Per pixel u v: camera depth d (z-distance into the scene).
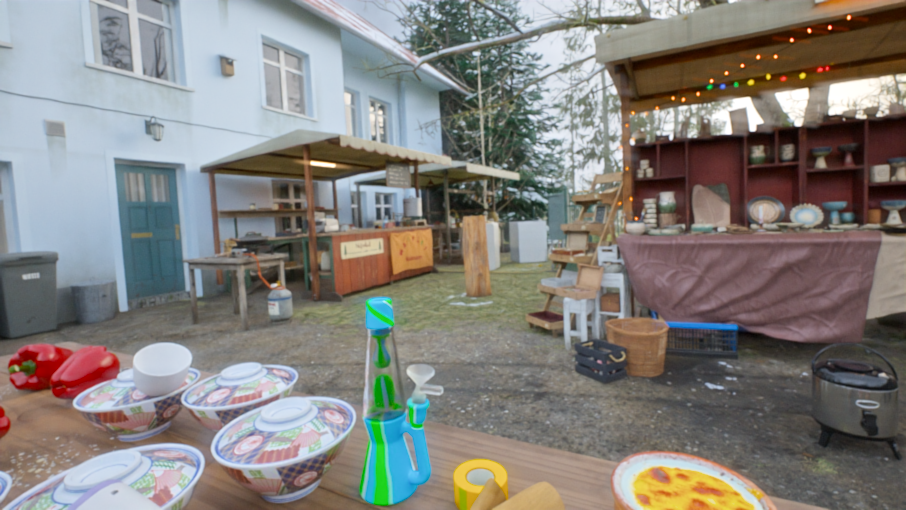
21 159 4.648
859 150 2.919
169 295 6.004
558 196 6.913
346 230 5.829
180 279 6.286
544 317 3.578
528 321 3.726
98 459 0.366
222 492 0.444
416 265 7.118
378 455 0.418
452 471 0.461
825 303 2.524
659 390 2.342
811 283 2.559
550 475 0.446
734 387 2.333
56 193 4.914
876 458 1.637
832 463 1.624
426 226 7.489
